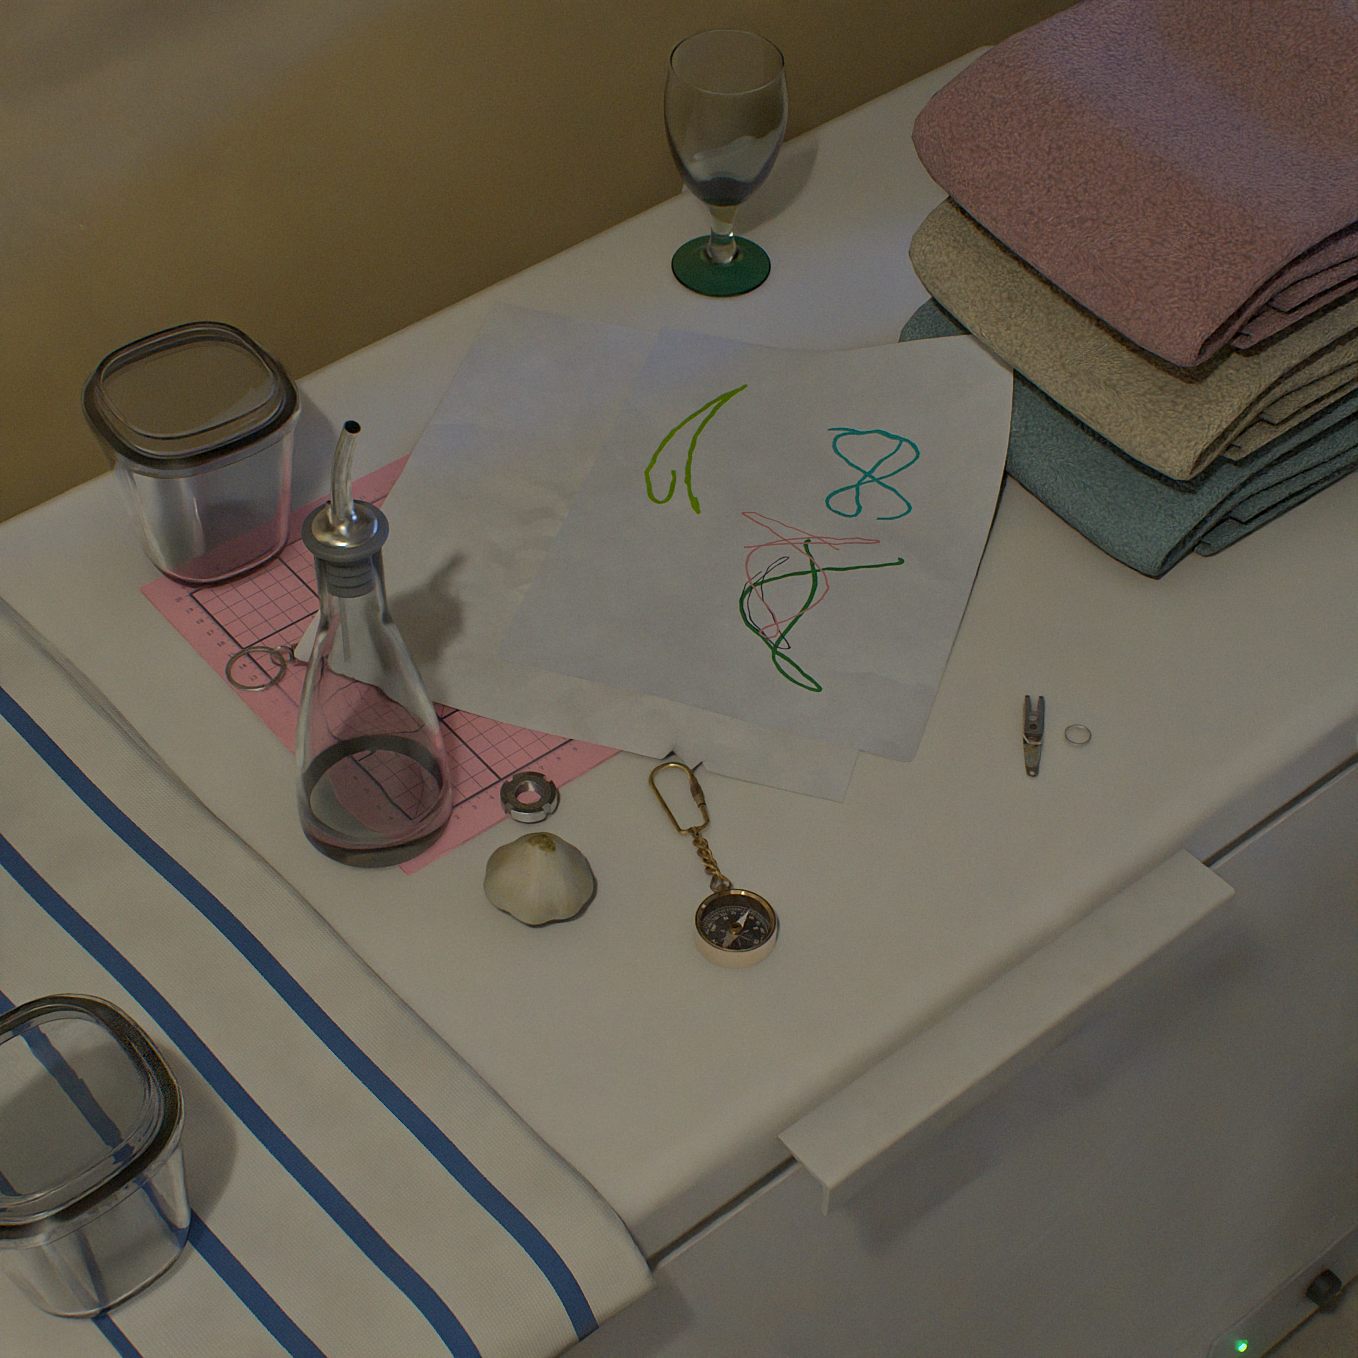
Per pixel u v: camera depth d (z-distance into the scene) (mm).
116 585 1349
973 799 1257
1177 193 1268
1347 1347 2008
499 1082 1141
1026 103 1322
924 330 1436
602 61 1600
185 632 1323
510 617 1332
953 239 1377
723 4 1642
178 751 1271
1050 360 1335
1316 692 1308
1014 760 1274
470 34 1515
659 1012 1168
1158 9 1375
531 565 1359
